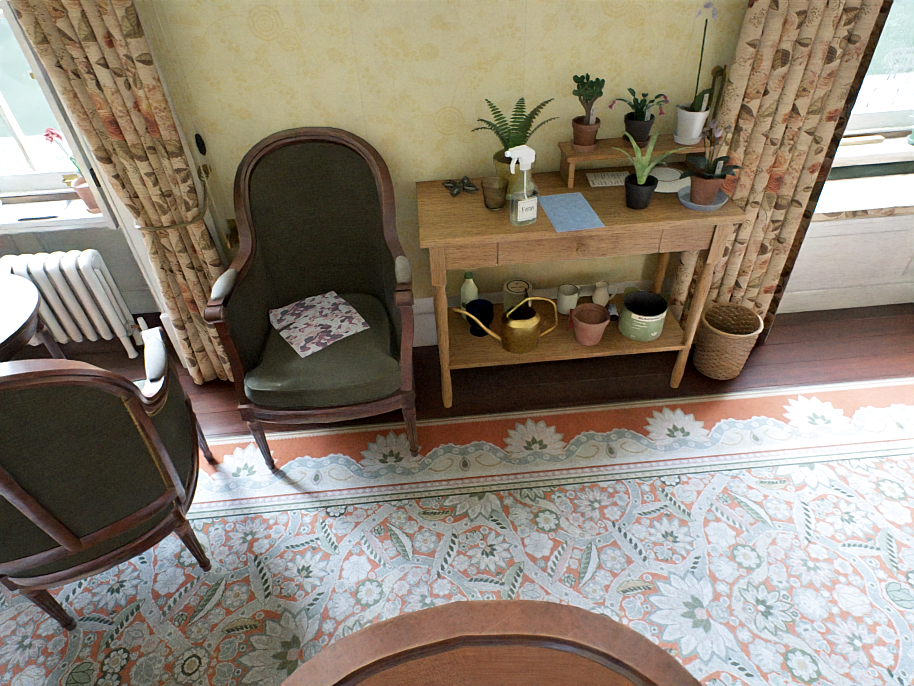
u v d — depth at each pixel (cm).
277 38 173.1
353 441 211.2
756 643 152.1
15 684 152.7
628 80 188.8
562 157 196.9
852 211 226.6
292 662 153.4
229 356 179.3
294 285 210.1
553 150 202.0
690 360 237.4
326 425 218.5
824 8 164.1
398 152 198.2
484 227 175.7
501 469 198.6
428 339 249.8
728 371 224.0
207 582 171.8
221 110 185.0
